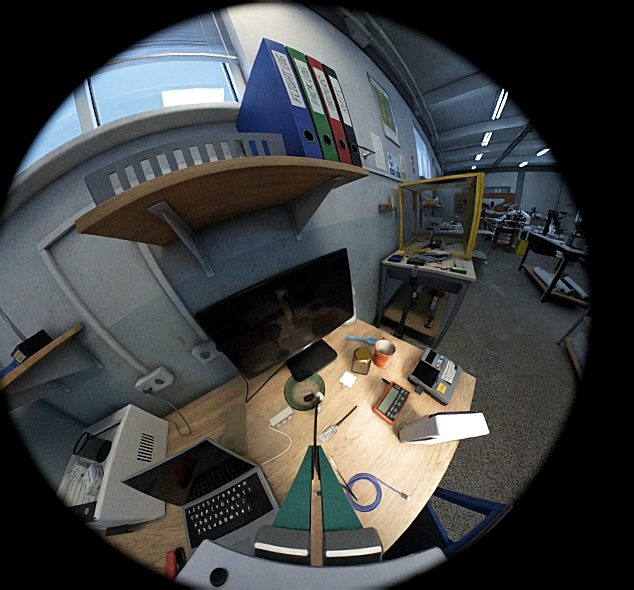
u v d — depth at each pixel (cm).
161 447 26.9
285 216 47.3
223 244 39.7
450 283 61.9
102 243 18.8
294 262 56.8
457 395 21.8
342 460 22.4
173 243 31.2
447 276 58.4
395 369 38.9
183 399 47.3
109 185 6.7
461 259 62.6
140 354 33.1
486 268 133.6
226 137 11.6
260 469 23.4
